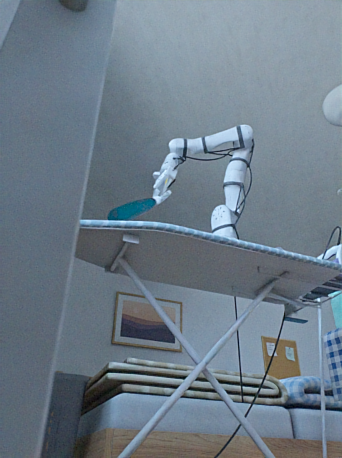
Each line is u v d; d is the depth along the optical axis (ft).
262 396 5.711
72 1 1.283
